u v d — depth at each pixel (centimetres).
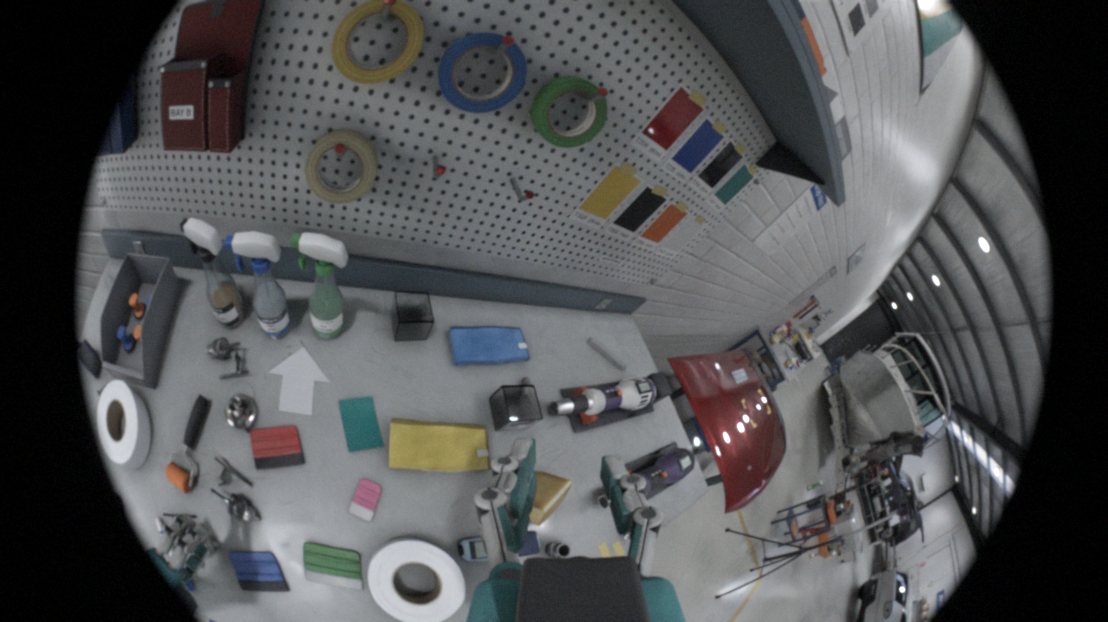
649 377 85.3
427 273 64.5
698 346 213.3
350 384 47.1
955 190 163.7
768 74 31.4
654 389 81.6
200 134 14.8
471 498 47.1
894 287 750.6
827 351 1152.2
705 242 94.9
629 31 33.7
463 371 64.0
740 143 59.0
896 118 57.7
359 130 34.2
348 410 43.9
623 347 101.7
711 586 135.3
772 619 120.7
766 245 111.0
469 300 77.4
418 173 44.9
